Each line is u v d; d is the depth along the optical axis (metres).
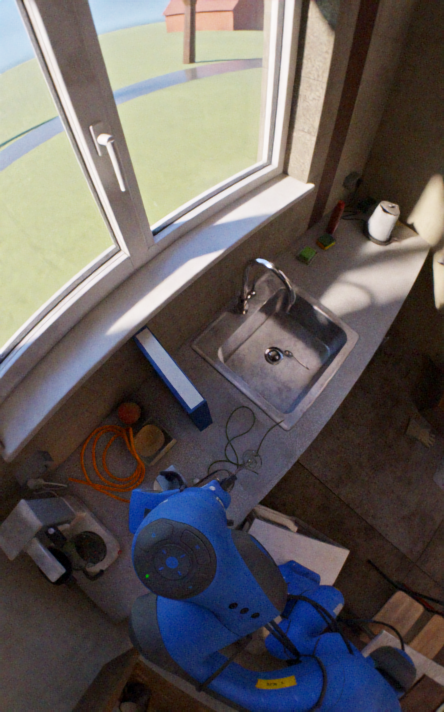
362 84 0.603
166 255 0.813
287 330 1.294
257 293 1.174
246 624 0.182
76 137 0.374
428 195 1.075
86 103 0.310
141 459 0.901
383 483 1.648
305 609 0.494
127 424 1.015
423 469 1.638
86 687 0.397
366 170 1.277
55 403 0.672
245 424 0.987
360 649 1.162
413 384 1.880
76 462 0.972
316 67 0.478
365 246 1.257
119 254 0.701
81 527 0.845
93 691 0.363
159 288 0.770
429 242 1.294
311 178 0.921
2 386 0.620
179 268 0.791
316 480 1.712
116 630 0.735
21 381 0.700
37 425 0.657
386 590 1.336
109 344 0.719
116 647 0.643
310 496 1.678
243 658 1.016
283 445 0.951
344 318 1.113
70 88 0.268
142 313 0.745
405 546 1.446
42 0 0.116
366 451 1.745
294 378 1.212
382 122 0.939
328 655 0.205
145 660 0.658
